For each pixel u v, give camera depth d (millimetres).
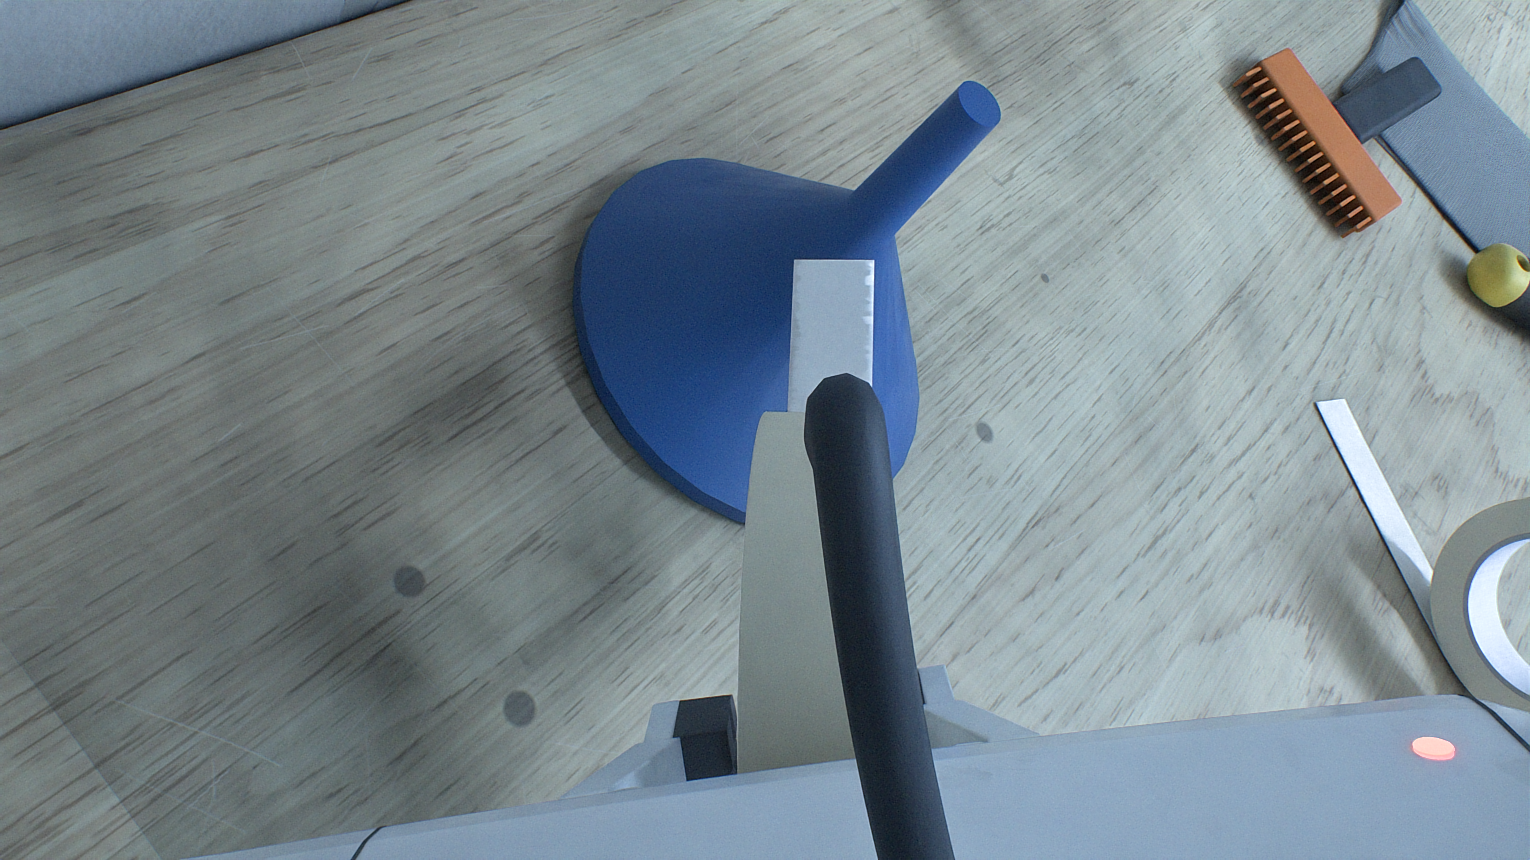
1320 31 699
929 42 516
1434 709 173
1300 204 608
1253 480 497
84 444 286
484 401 340
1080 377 472
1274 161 614
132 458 289
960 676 382
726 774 218
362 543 307
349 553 304
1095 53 577
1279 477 506
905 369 383
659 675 331
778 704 202
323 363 322
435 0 393
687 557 351
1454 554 499
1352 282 600
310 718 284
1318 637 474
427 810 288
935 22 525
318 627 293
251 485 300
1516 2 854
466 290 352
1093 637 417
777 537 209
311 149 347
